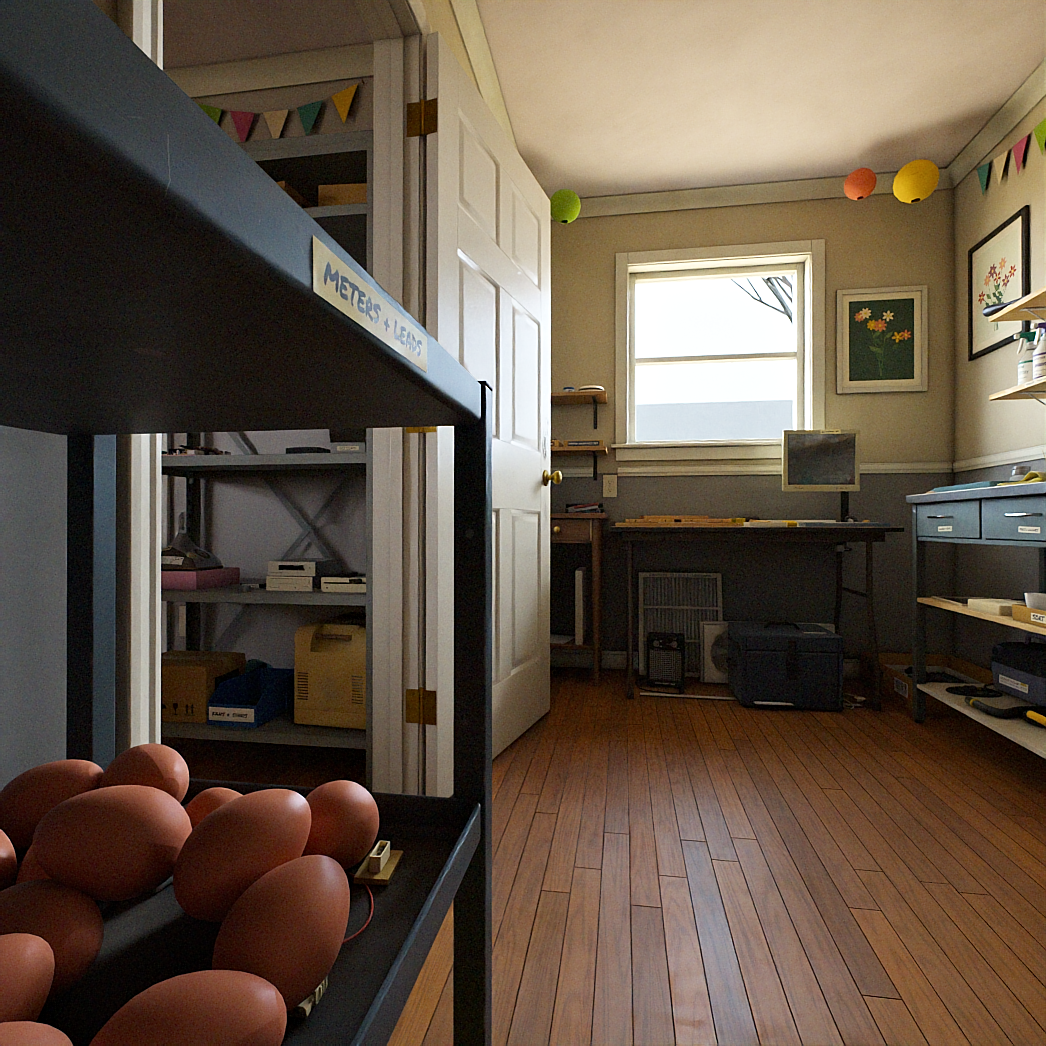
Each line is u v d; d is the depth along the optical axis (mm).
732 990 992
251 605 2302
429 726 1614
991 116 2557
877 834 1492
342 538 2245
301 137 1769
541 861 1372
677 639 2812
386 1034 291
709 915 1182
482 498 495
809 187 3054
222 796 399
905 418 3002
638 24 2089
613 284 3230
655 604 3121
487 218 1905
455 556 498
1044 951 1083
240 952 286
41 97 119
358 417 453
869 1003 965
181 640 2348
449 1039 897
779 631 2587
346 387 354
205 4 2010
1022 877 1310
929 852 1410
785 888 1270
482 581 494
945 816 1585
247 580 2179
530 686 2250
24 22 115
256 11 2037
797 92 2417
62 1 122
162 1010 243
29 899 313
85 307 224
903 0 1992
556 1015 941
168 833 351
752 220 3119
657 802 1664
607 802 1664
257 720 1819
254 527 2301
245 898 307
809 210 3076
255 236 187
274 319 237
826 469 2853
